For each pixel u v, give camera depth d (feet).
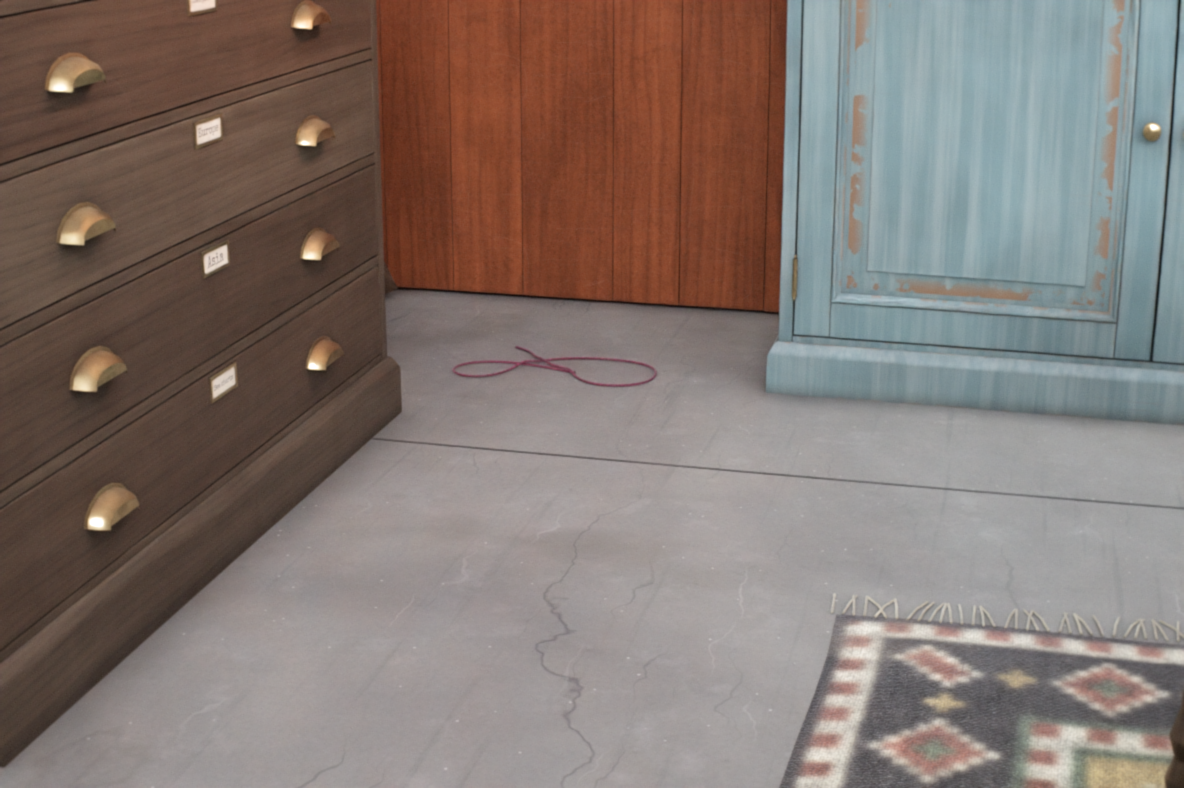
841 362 8.323
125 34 5.408
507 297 10.292
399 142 10.180
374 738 5.161
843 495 7.119
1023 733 5.110
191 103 5.935
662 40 9.570
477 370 8.852
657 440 7.797
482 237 10.232
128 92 5.468
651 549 6.582
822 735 5.154
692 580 6.299
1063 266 7.932
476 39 9.856
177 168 5.858
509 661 5.669
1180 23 7.430
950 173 7.942
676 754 5.067
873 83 7.914
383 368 7.971
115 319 5.525
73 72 5.011
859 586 6.231
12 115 4.810
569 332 9.542
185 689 5.453
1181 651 5.638
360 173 7.547
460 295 10.343
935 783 4.841
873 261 8.175
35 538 5.130
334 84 7.165
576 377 8.699
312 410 7.244
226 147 6.219
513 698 5.417
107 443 5.536
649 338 9.421
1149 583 6.202
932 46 7.778
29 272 4.984
